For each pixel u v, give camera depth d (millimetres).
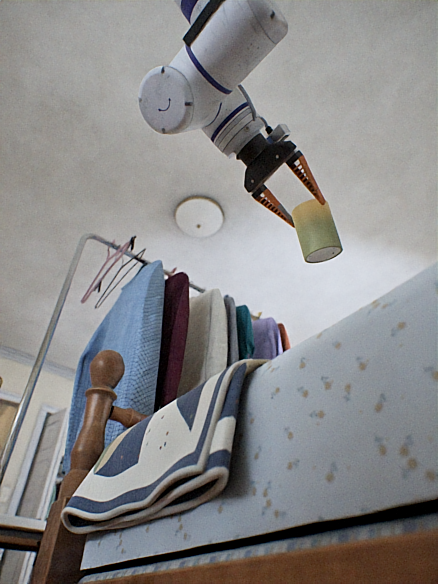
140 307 1291
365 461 335
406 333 349
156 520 545
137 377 1076
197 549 850
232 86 633
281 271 3217
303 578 308
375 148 2392
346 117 2255
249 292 3424
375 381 356
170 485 511
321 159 2456
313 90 2148
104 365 930
